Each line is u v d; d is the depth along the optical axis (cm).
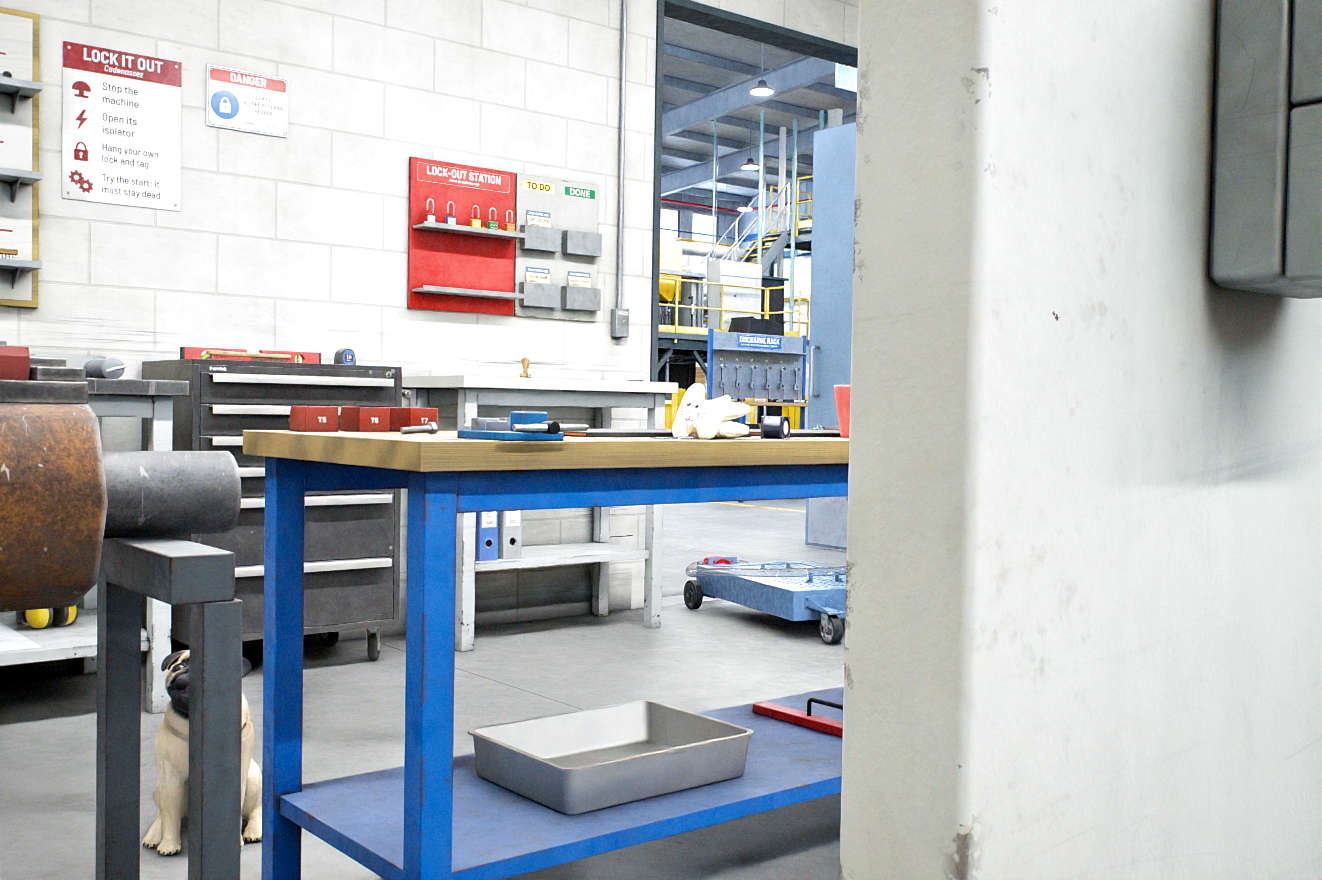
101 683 188.6
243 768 243.4
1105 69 40.2
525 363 463.6
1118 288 41.1
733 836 254.7
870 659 39.6
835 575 505.9
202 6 417.6
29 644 335.2
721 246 3846.4
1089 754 41.0
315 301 445.9
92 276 398.9
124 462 167.5
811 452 211.8
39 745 312.2
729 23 568.6
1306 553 50.4
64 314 394.1
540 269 503.0
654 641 466.9
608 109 523.7
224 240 424.8
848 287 774.7
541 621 506.0
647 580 495.7
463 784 218.7
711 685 394.0
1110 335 40.9
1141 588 42.6
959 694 37.1
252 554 387.0
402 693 375.5
